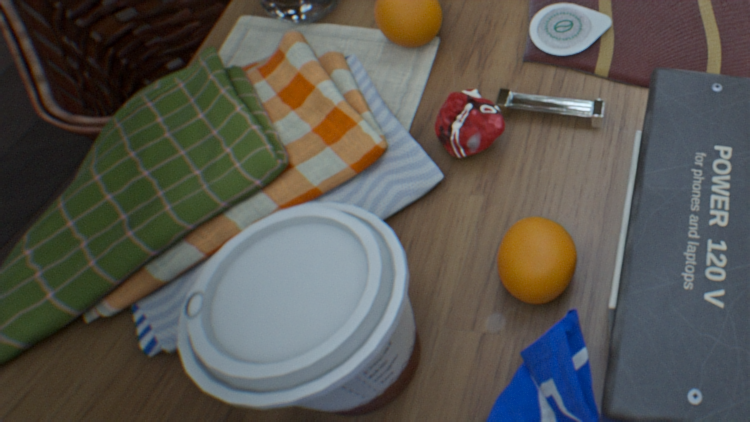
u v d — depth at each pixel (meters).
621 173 0.493
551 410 0.399
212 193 0.431
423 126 0.509
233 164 0.446
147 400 0.398
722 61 0.556
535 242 0.405
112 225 0.434
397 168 0.472
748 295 0.366
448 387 0.406
